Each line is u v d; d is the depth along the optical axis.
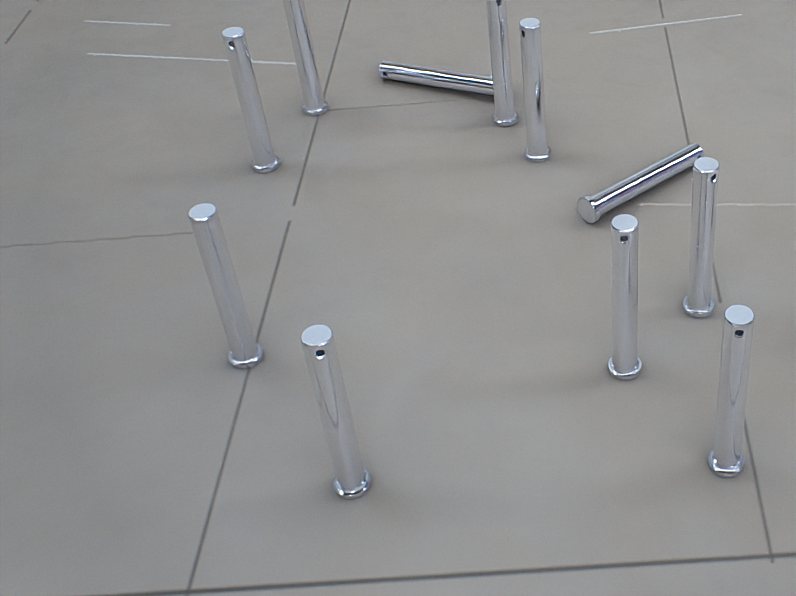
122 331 0.538
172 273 0.572
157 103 0.700
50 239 0.593
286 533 0.447
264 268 0.575
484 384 0.512
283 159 0.653
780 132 0.678
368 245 0.591
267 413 0.497
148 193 0.626
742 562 0.438
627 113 0.694
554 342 0.534
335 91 0.713
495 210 0.615
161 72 0.730
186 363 0.521
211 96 0.707
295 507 0.457
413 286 0.565
